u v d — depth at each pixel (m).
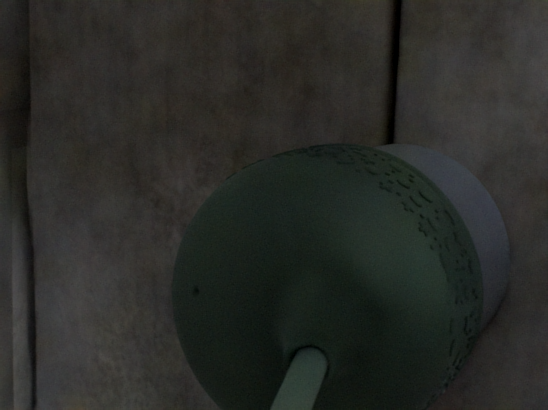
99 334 0.402
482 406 0.320
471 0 0.299
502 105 0.300
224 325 0.254
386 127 0.323
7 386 0.433
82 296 0.403
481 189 0.301
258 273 0.246
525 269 0.305
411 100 0.314
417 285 0.239
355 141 0.327
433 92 0.310
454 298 0.249
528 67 0.293
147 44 0.364
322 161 0.254
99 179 0.387
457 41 0.303
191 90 0.357
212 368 0.261
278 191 0.248
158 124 0.368
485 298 0.283
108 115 0.379
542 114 0.294
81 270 0.401
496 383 0.316
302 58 0.332
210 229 0.256
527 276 0.305
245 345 0.252
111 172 0.383
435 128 0.312
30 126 0.422
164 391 0.389
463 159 0.309
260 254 0.246
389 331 0.237
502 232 0.300
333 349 0.222
